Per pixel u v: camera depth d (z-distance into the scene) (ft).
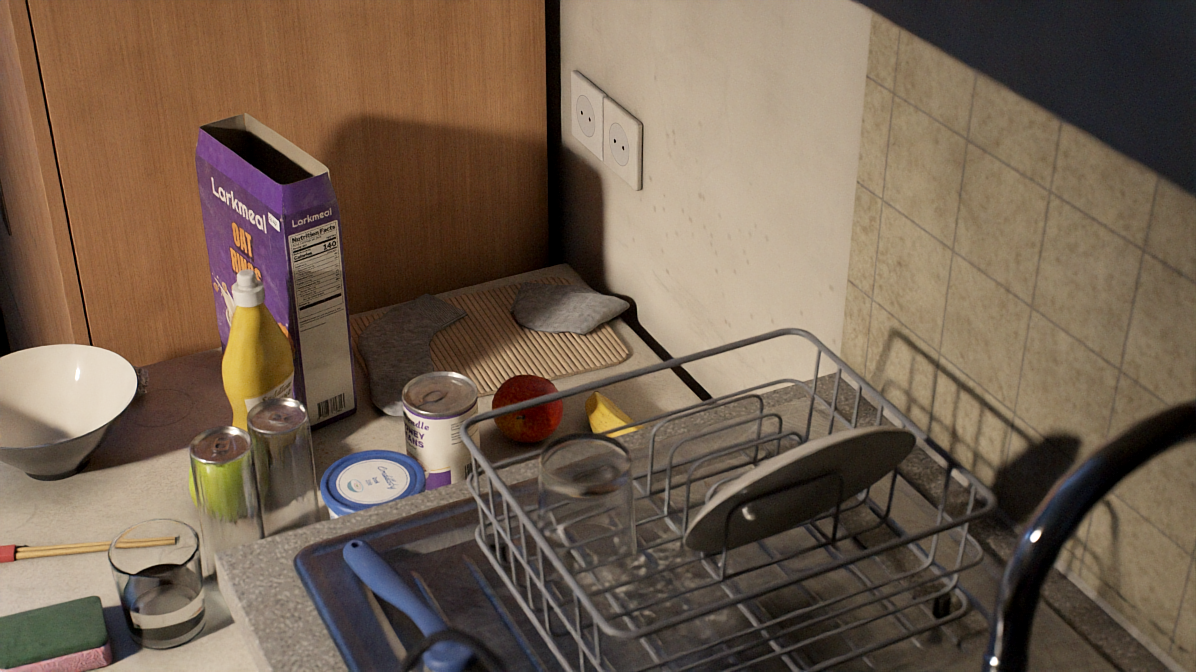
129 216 6.090
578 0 6.352
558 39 6.609
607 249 6.666
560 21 6.550
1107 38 2.333
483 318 6.489
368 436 5.849
